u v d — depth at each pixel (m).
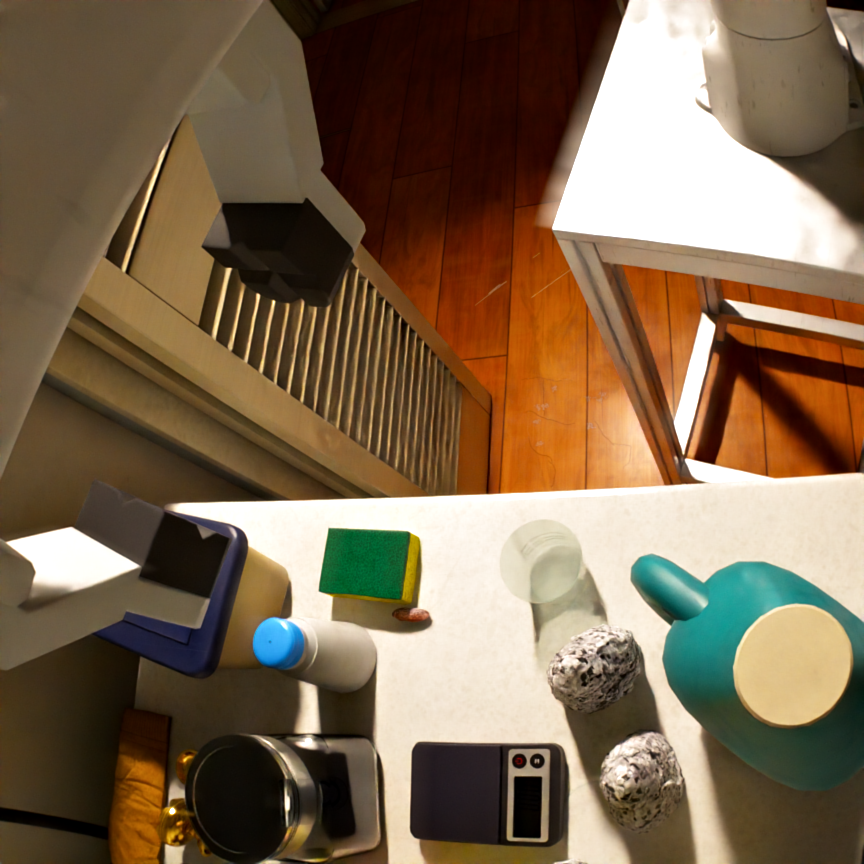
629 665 0.473
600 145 0.722
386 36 2.445
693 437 1.483
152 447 0.904
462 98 2.142
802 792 0.428
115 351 0.760
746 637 0.253
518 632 0.562
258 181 0.104
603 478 1.535
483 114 2.078
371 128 2.258
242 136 0.100
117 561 0.091
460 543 0.610
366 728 0.582
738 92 0.603
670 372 1.556
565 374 1.659
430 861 0.517
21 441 0.712
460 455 1.497
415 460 1.319
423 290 1.915
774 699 0.239
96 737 0.757
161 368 0.811
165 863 0.606
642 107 0.719
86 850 0.703
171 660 0.560
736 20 0.519
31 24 0.052
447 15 2.355
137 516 0.095
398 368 1.289
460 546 0.609
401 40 2.397
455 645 0.579
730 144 0.659
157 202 0.746
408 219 2.033
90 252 0.066
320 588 0.622
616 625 0.533
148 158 0.069
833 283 0.593
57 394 0.764
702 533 0.531
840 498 0.493
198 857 0.595
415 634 0.597
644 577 0.347
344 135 2.301
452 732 0.552
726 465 1.432
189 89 0.071
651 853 0.455
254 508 0.712
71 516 0.771
